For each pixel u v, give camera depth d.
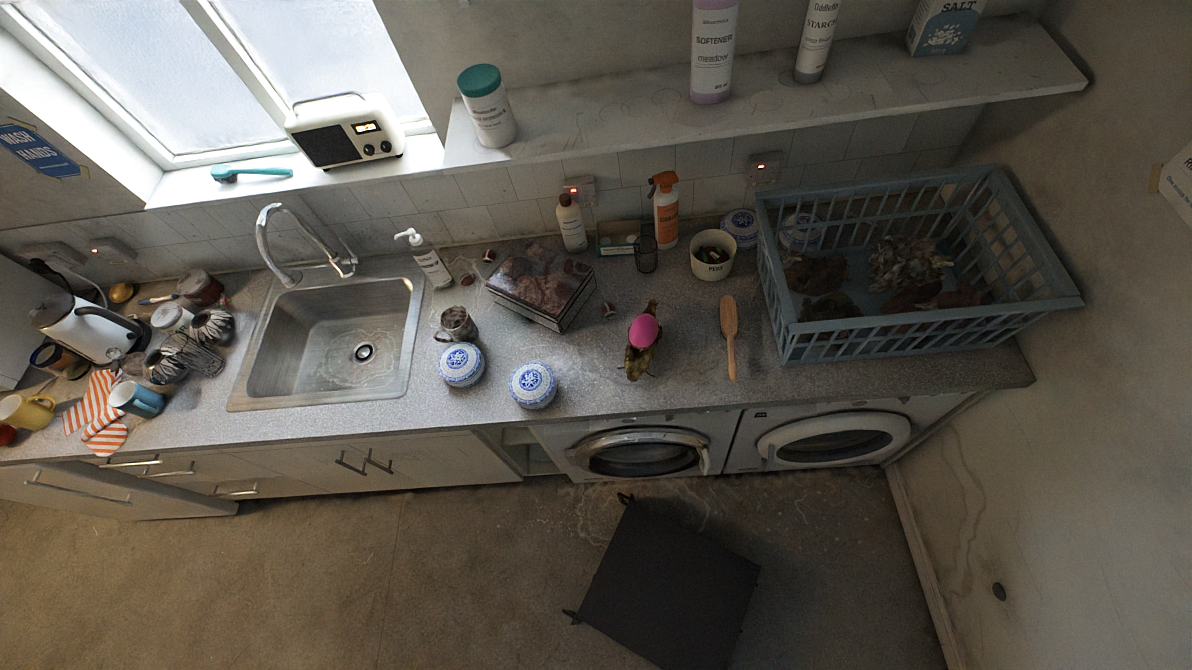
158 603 2.082
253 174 1.391
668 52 1.092
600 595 1.712
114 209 1.445
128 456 1.560
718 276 1.377
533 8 1.006
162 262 1.642
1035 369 1.149
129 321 1.483
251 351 1.503
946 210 1.254
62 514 2.348
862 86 0.994
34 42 1.161
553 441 1.583
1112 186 0.924
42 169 1.312
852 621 1.721
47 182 1.353
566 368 1.329
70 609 2.121
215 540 2.182
